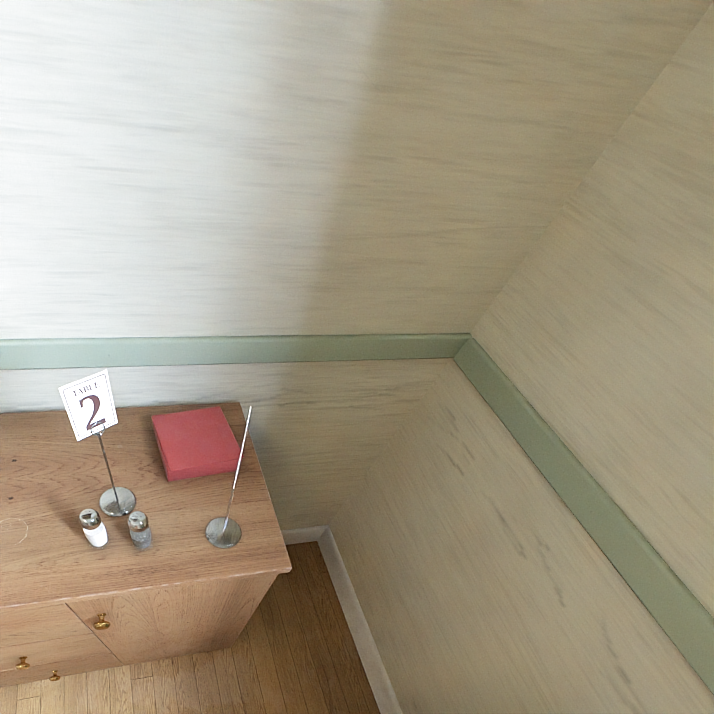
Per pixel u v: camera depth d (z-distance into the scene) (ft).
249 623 4.761
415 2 1.302
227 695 4.304
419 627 3.577
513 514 2.496
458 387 2.793
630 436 1.844
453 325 2.558
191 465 2.212
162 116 1.432
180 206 1.691
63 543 2.004
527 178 1.849
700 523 1.646
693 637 1.677
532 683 2.518
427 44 1.394
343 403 3.048
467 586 2.950
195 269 1.938
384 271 2.133
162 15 1.230
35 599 1.837
